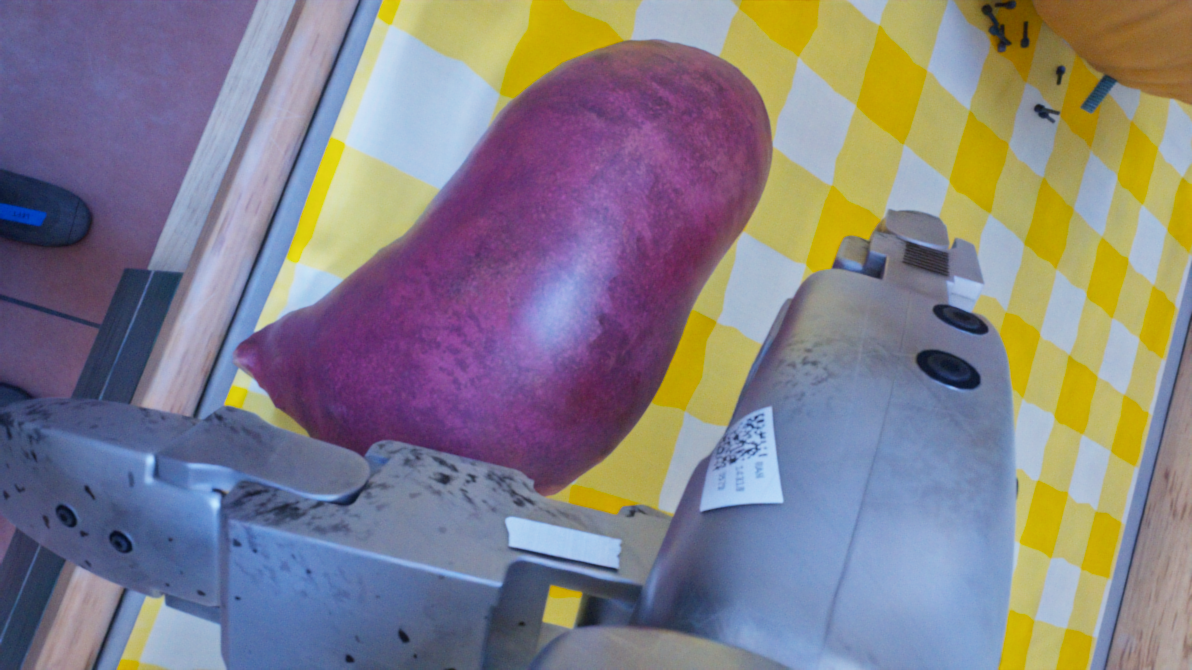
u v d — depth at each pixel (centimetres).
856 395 9.5
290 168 19.8
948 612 7.8
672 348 17.1
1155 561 45.9
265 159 19.3
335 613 9.5
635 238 15.5
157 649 18.7
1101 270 42.2
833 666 7.2
